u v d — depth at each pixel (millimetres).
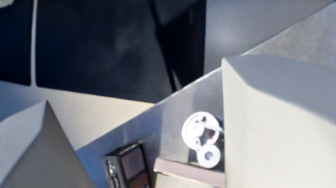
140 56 1378
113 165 361
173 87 1312
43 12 1750
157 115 386
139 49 1374
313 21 259
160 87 1349
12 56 2073
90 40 1540
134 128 411
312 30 262
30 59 1926
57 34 1693
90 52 1554
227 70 58
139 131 407
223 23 1143
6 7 2060
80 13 1552
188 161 373
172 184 393
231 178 75
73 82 1673
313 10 929
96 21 1494
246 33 1100
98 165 469
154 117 389
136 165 386
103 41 1489
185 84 1277
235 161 63
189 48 1235
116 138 434
